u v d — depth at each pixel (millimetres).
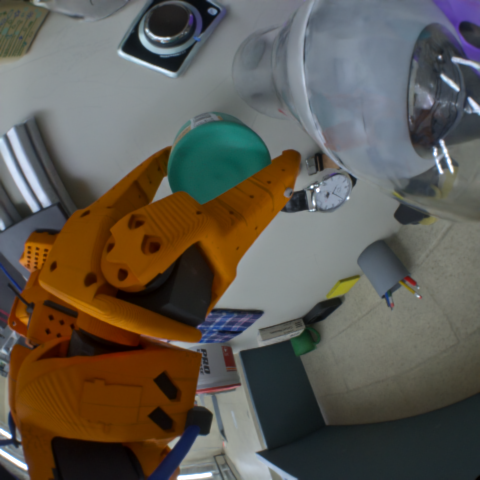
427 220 245
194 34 79
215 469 2678
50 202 111
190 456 3073
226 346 548
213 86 121
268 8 81
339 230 287
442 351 211
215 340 476
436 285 261
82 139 114
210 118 75
